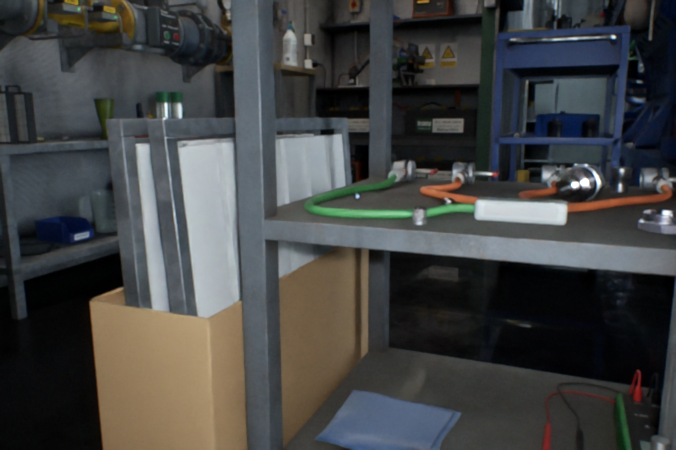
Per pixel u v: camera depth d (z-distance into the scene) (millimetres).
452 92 4246
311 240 639
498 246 560
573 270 2205
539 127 2308
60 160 2213
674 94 3227
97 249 1954
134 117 2571
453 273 2169
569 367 1353
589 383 1009
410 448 783
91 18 1904
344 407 927
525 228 598
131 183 706
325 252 1099
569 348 1464
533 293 1920
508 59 2069
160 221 690
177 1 2791
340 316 1075
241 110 644
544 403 946
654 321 1654
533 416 905
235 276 808
